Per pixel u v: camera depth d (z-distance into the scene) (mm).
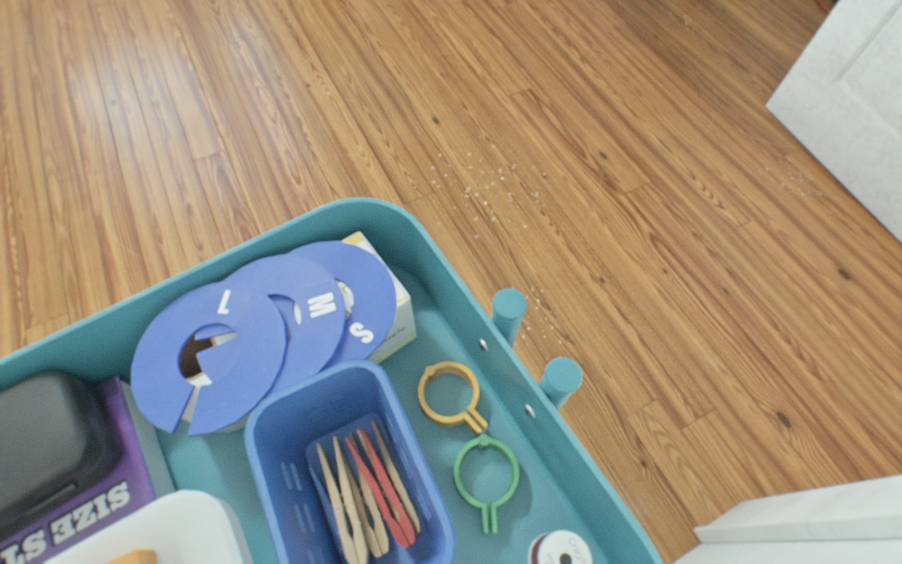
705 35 1622
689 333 1107
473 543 300
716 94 1486
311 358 279
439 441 328
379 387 280
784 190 1309
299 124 1407
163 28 1610
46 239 1210
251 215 1251
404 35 1606
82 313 1115
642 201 1286
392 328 324
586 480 261
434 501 243
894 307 1144
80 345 291
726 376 1060
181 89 1472
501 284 1163
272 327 287
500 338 278
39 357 280
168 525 223
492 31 1621
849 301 1151
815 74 1274
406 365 354
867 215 1272
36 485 250
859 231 1248
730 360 1077
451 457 324
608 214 1265
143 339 290
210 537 221
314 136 1385
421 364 354
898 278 1182
